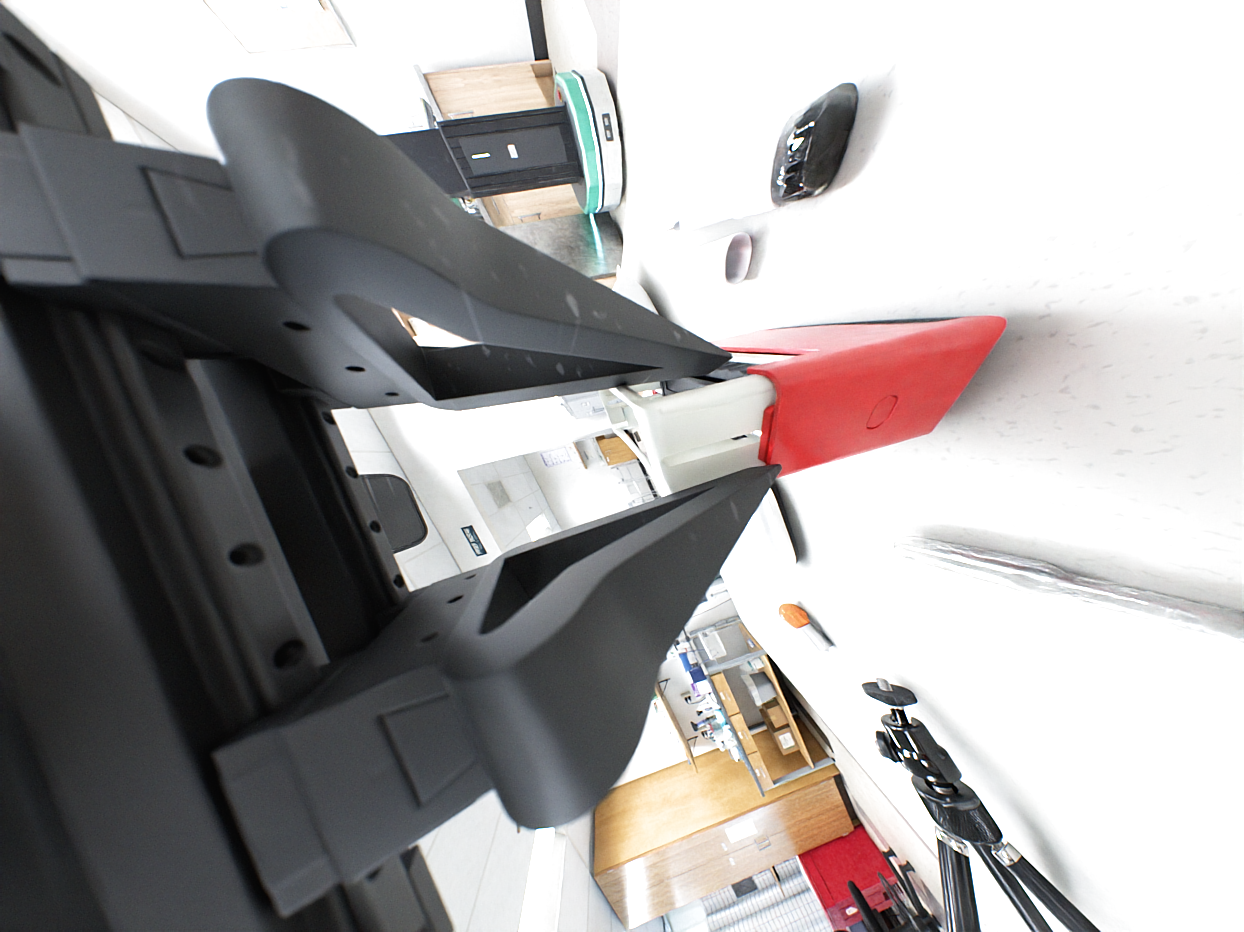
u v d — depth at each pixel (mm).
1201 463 50
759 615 366
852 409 62
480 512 2496
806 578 204
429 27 1517
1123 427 56
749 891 2831
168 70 1443
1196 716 63
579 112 1242
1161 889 84
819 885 2385
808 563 192
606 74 1260
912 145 66
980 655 105
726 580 461
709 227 140
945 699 130
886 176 72
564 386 66
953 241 66
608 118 1275
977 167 58
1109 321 52
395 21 1471
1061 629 79
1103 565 66
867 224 80
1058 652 82
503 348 63
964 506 88
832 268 94
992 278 63
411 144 1254
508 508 4083
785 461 69
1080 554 69
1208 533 52
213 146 1753
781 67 83
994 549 86
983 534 87
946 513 94
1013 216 57
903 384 61
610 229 1824
